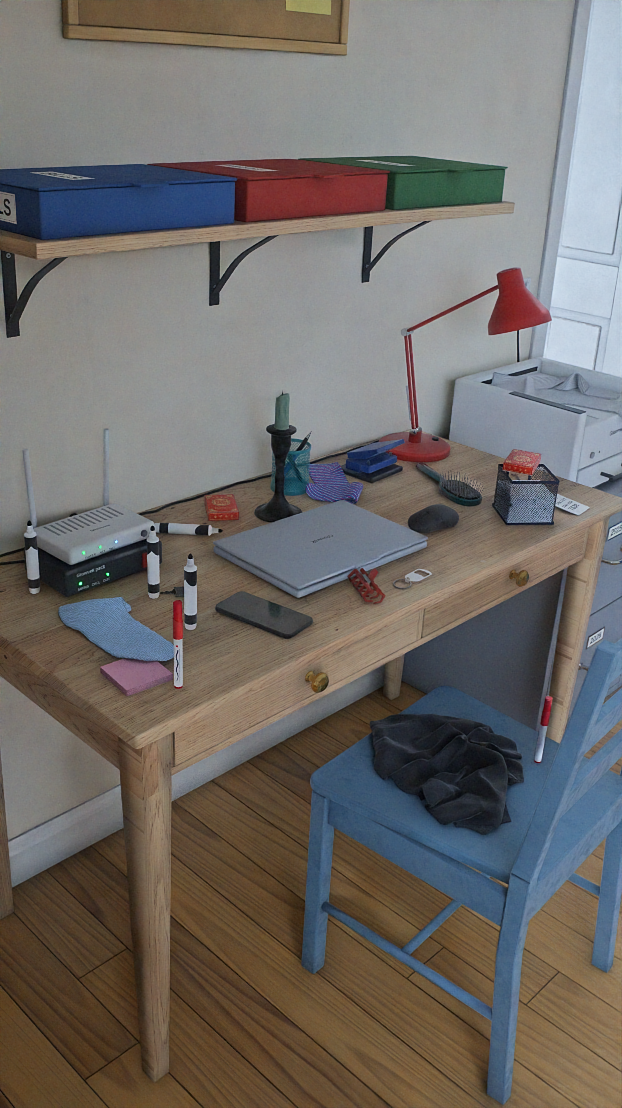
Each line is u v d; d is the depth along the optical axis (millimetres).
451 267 2476
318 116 2012
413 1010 1863
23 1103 1653
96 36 1596
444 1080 1731
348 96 2050
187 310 1943
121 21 1622
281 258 2070
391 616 1676
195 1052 1761
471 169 1933
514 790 1749
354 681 2749
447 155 2327
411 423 2377
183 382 1996
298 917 2061
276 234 1648
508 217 2574
